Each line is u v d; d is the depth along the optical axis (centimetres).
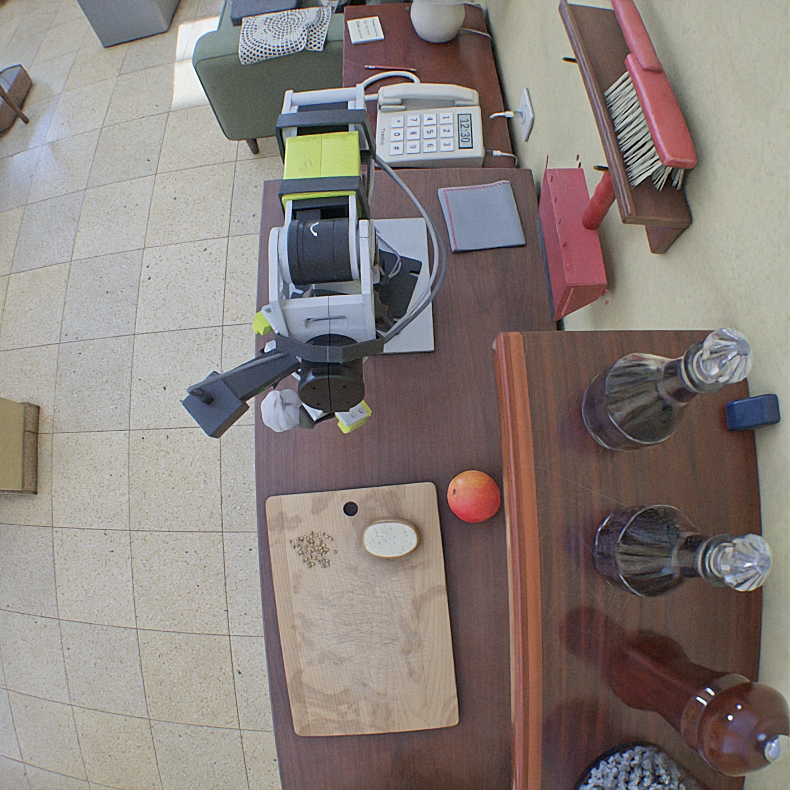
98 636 158.6
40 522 165.4
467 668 77.9
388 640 76.9
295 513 80.2
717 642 34.1
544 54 78.2
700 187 41.1
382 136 103.5
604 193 52.9
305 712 74.7
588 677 33.9
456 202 90.5
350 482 83.0
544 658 34.2
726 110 34.3
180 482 168.3
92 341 176.9
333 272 43.9
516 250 89.6
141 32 200.0
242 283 180.0
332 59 137.4
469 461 83.5
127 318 178.2
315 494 80.7
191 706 154.9
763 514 35.5
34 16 215.9
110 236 184.3
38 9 217.2
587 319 76.2
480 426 84.4
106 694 154.8
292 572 78.7
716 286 41.2
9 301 180.4
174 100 196.0
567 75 69.6
